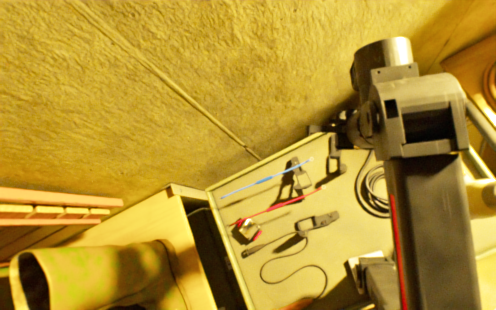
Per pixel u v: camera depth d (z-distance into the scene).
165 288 0.614
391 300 0.323
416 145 0.193
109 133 0.437
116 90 0.358
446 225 0.187
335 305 0.610
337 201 0.670
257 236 0.694
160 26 0.298
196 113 0.491
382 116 0.204
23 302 0.389
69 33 0.260
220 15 0.317
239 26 0.345
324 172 0.699
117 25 0.275
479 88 0.684
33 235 0.568
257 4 0.323
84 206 0.583
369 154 0.670
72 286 0.397
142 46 0.312
